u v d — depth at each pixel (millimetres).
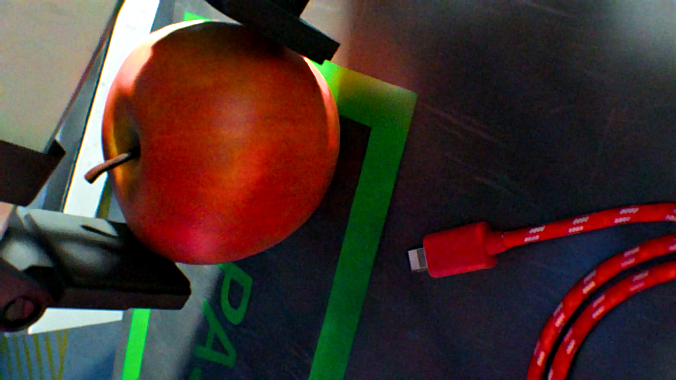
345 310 209
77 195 476
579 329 152
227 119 165
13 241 165
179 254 179
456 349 180
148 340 296
